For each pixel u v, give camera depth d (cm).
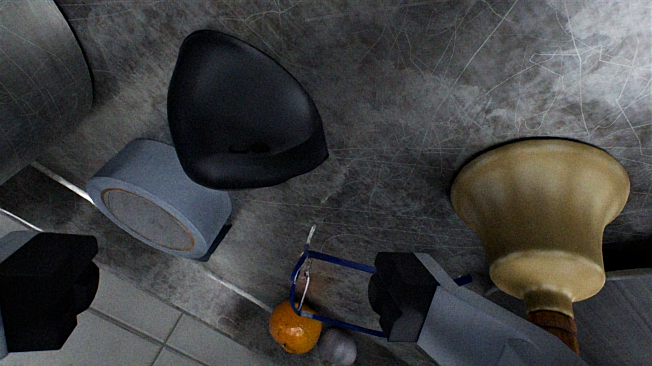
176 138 15.9
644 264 18.9
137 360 38.4
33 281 5.6
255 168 16.2
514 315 6.9
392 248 26.1
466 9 12.4
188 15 16.4
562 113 14.1
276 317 39.2
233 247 36.3
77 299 6.9
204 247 26.9
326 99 17.5
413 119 16.7
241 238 33.8
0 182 20.5
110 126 26.2
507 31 12.5
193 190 24.7
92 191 25.7
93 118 26.1
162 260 41.5
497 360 6.2
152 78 20.6
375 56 14.9
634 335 21.2
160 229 30.7
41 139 20.8
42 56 18.2
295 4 14.3
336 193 23.2
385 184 20.9
